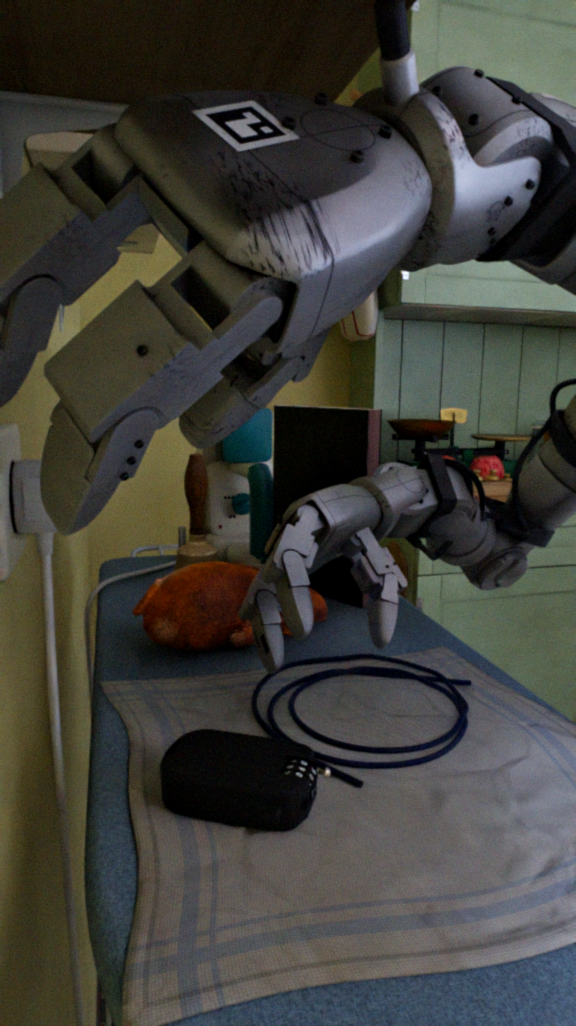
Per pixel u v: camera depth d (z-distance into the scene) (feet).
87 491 0.601
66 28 1.017
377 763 1.323
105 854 1.074
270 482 2.578
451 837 1.124
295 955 0.882
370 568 1.656
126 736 1.440
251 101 0.626
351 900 0.979
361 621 2.168
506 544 2.171
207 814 1.151
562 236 0.992
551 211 0.795
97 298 4.956
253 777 1.149
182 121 0.583
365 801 1.221
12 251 0.603
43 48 1.079
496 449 5.493
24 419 1.592
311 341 0.816
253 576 1.934
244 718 1.523
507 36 4.429
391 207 0.597
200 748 1.239
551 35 4.508
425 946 0.898
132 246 2.913
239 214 0.529
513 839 1.119
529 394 6.019
